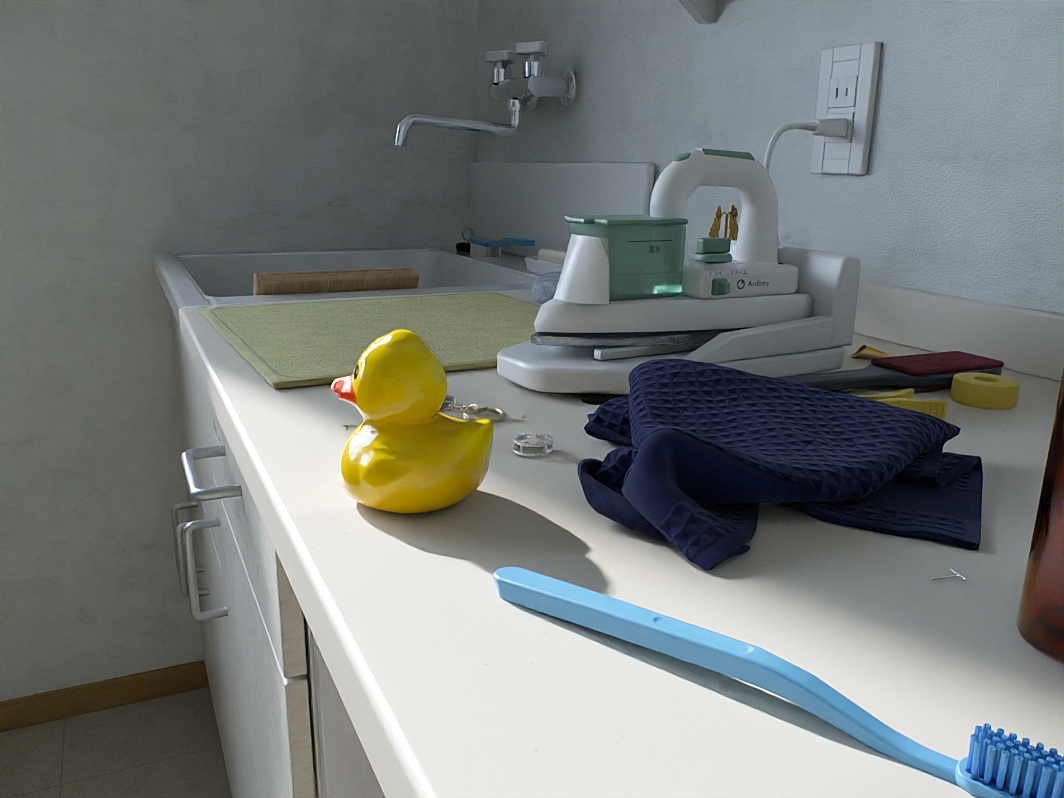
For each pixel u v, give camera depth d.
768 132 0.929
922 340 0.757
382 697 0.247
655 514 0.344
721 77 0.989
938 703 0.248
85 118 1.358
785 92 0.899
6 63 1.294
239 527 0.744
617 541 0.354
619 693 0.251
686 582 0.320
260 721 0.753
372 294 1.020
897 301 0.777
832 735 0.234
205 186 1.461
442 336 0.755
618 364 0.577
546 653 0.271
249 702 0.833
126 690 1.609
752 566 0.334
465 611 0.296
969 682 0.259
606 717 0.240
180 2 1.376
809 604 0.305
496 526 0.367
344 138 1.542
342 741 0.585
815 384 0.580
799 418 0.441
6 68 1.296
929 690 0.255
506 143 1.535
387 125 1.570
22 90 1.312
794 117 0.892
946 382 0.609
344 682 0.281
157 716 1.586
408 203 1.623
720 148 1.004
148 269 1.454
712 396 0.464
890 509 0.386
